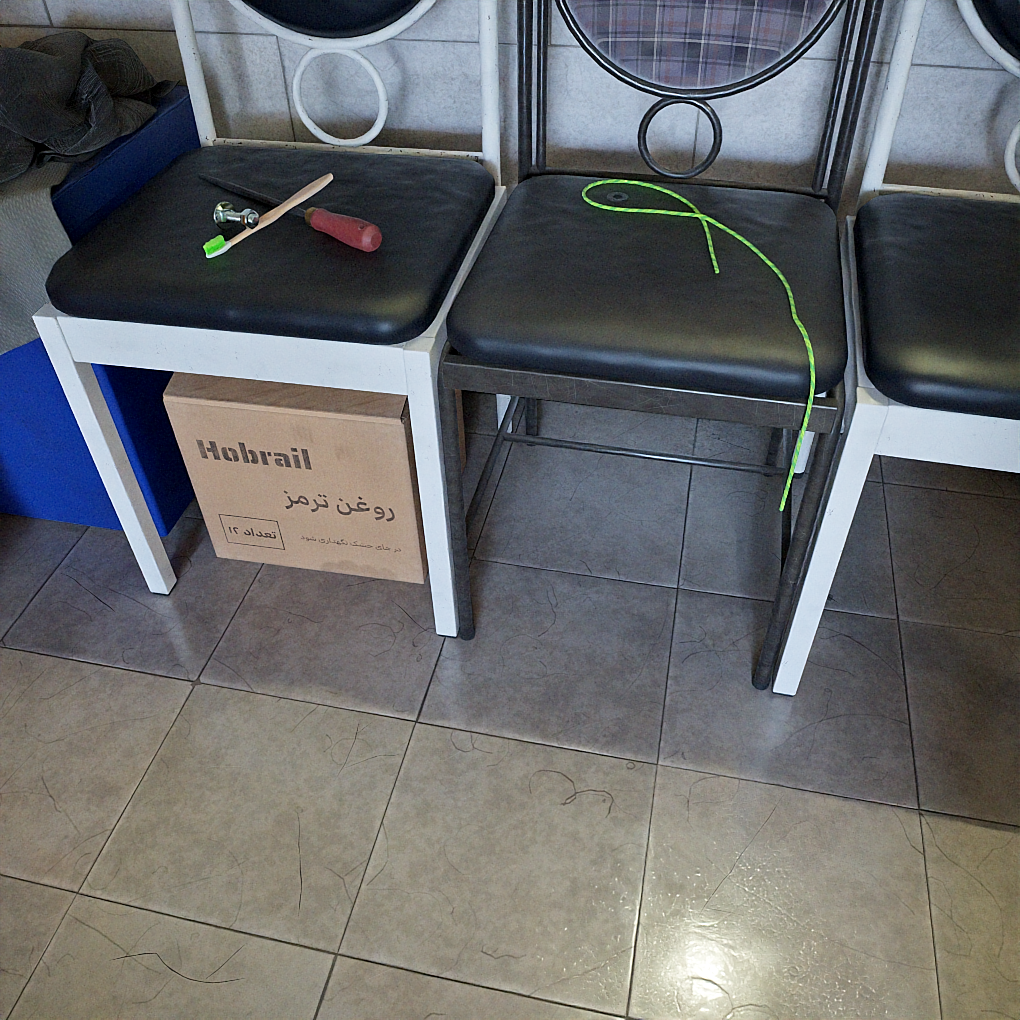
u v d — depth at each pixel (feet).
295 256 3.152
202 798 3.441
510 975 2.957
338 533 4.084
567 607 4.102
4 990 2.942
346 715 3.703
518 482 4.726
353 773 3.509
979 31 3.145
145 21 4.239
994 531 4.395
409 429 3.663
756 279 3.032
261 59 4.248
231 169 3.713
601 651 3.918
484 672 3.849
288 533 4.150
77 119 3.415
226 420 3.740
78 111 3.461
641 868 3.212
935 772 3.459
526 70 3.551
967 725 3.607
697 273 3.069
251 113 4.441
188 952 3.026
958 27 3.560
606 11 3.300
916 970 2.936
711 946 3.009
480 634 3.999
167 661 3.920
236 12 4.123
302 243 3.221
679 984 2.924
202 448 3.877
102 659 3.934
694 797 3.406
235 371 3.193
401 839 3.309
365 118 4.336
